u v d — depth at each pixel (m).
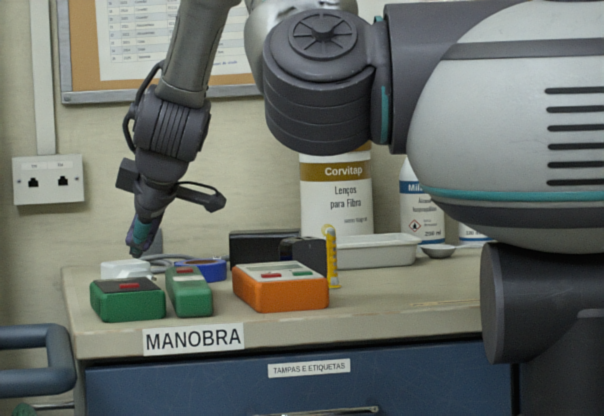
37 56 1.811
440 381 1.449
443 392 1.450
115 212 1.854
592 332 1.120
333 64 1.116
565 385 1.128
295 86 1.116
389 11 1.136
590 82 1.030
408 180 1.843
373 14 1.876
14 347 1.511
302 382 1.427
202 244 1.875
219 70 1.850
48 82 1.816
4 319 1.843
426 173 1.115
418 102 1.114
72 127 1.838
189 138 1.437
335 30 1.135
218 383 1.413
